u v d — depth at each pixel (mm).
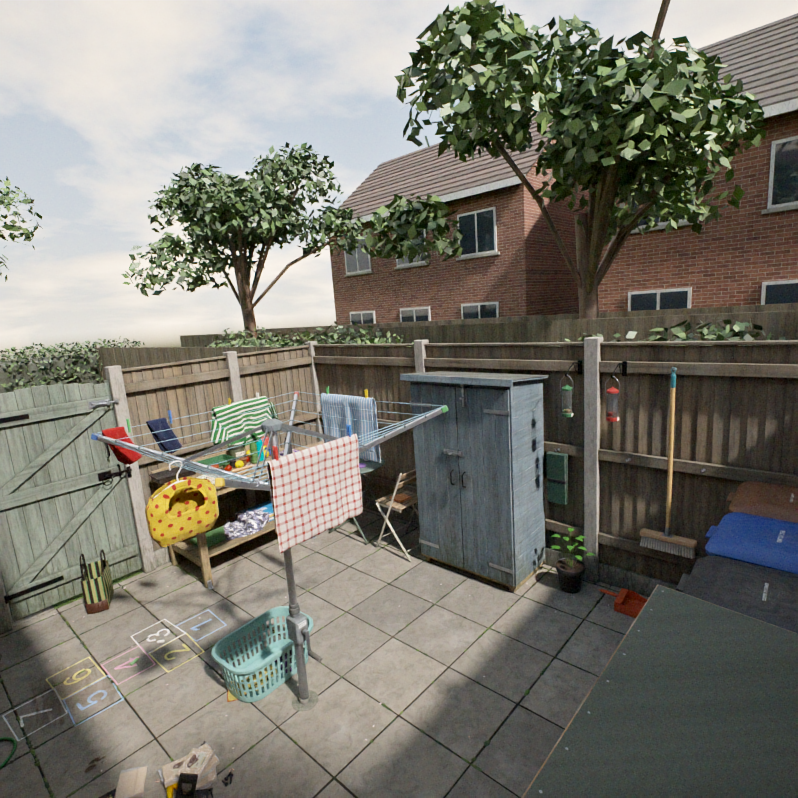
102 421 4037
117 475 4130
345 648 3197
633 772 1120
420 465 4017
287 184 11698
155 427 2663
